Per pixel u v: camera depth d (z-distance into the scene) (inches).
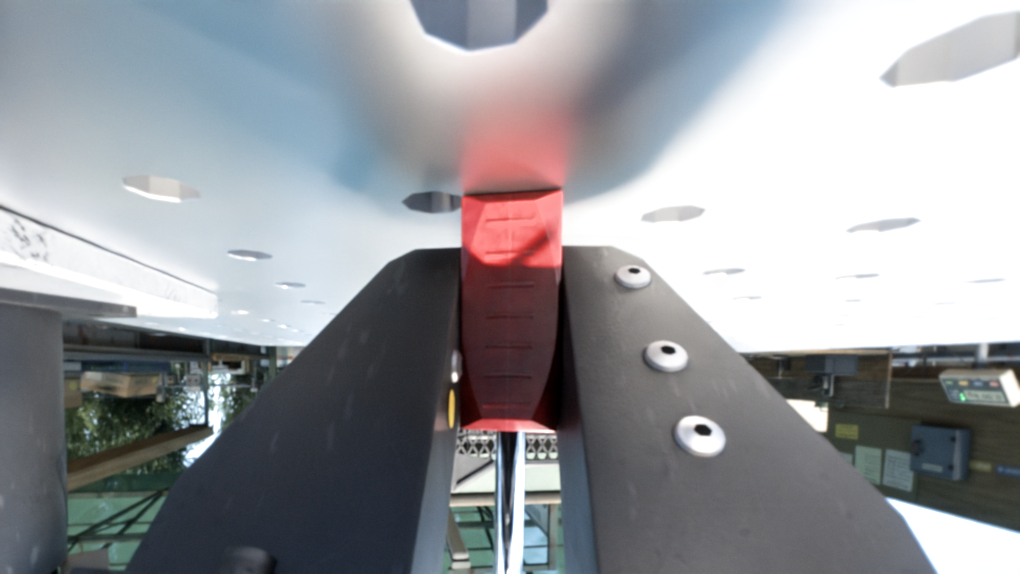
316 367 2.88
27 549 5.46
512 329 3.37
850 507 2.01
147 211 3.83
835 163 2.83
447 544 93.94
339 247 4.93
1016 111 2.24
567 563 2.79
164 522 2.23
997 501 120.10
